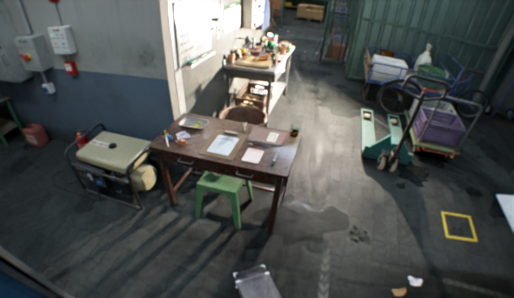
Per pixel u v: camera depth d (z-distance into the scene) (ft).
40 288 4.566
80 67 7.045
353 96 14.015
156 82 6.668
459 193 8.293
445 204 7.890
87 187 8.014
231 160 5.766
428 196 8.206
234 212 6.751
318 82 15.260
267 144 6.281
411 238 6.862
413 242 6.746
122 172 6.707
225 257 6.403
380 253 6.509
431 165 9.541
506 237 6.639
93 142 7.330
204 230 7.044
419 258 6.302
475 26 11.492
